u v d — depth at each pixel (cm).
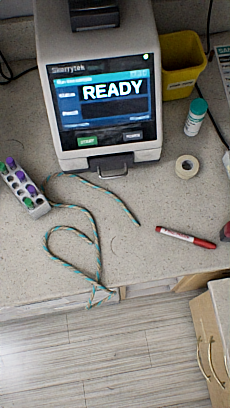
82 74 72.1
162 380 159.9
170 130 95.2
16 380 159.9
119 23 71.9
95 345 164.4
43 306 124.1
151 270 83.7
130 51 71.1
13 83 99.8
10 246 85.5
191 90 95.5
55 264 84.2
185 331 166.3
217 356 128.3
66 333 166.1
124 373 160.8
